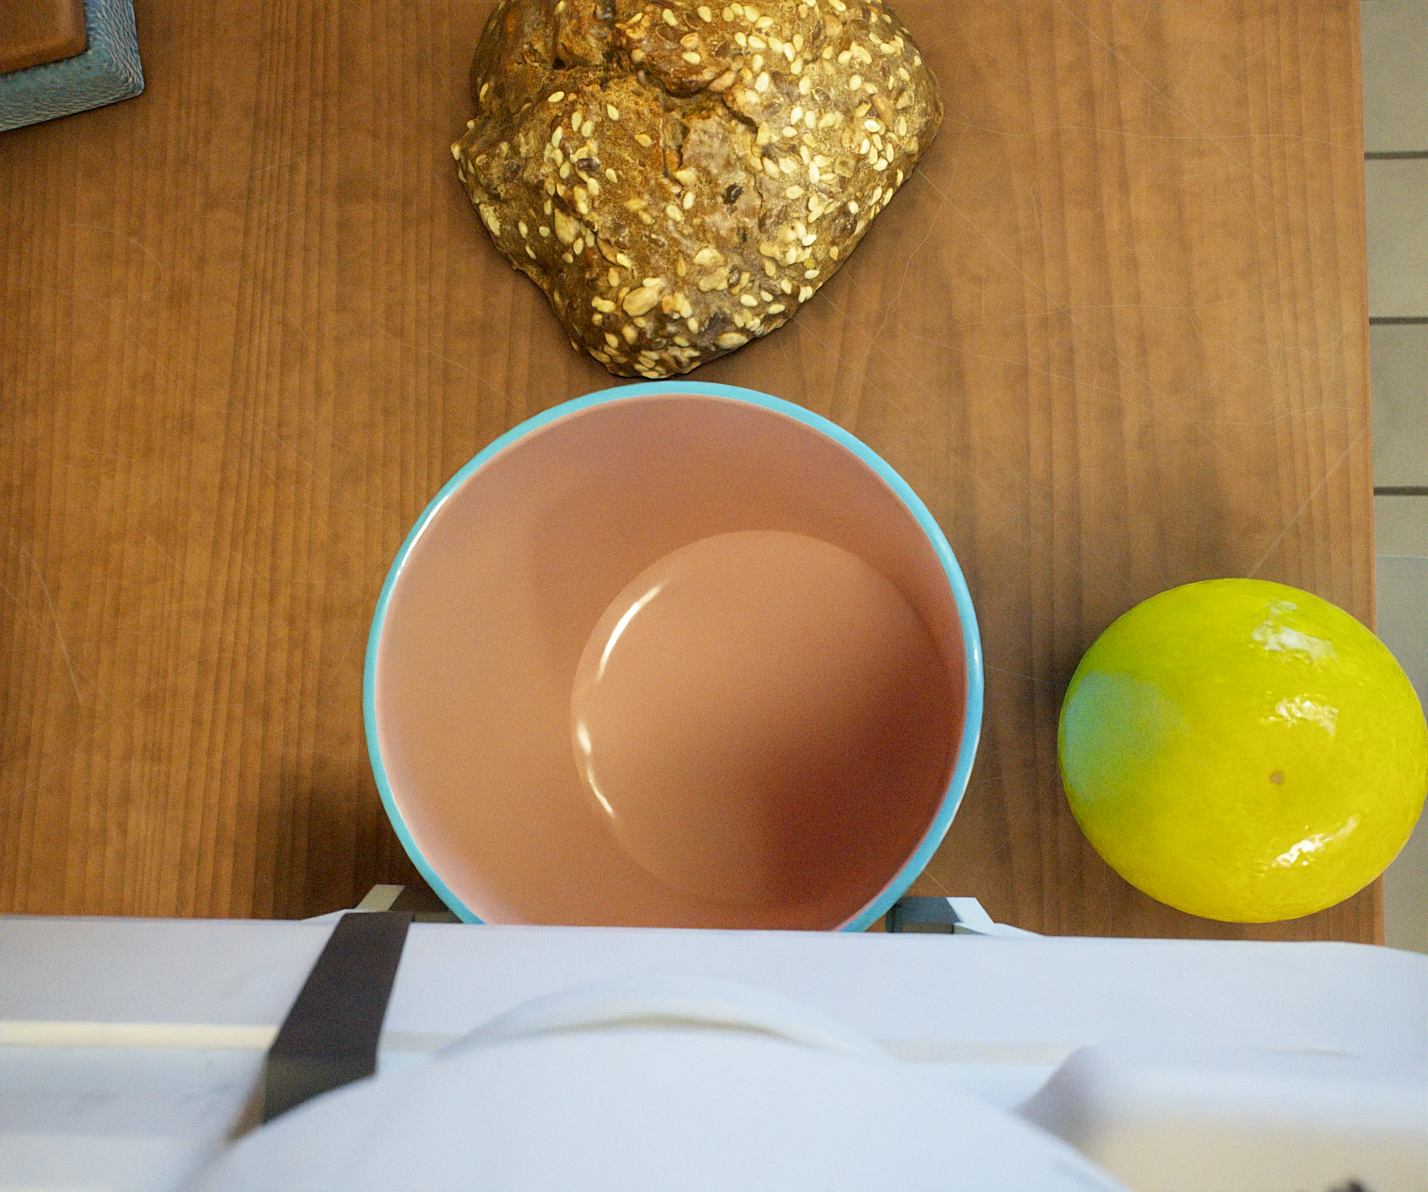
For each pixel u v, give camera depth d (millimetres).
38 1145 114
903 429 329
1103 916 307
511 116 331
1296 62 326
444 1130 67
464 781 243
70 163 372
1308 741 238
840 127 308
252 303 359
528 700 291
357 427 350
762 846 314
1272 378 317
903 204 336
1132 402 321
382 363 351
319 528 348
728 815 317
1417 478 1171
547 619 291
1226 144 326
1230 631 250
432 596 229
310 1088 111
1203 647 249
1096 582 317
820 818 313
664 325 318
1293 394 316
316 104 363
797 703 318
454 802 233
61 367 364
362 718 339
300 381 354
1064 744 273
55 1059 138
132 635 351
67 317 366
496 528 238
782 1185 61
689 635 323
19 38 344
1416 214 1200
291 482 350
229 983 153
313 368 354
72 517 358
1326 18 326
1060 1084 115
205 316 360
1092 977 163
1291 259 320
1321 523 311
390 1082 75
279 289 358
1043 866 311
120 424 360
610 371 333
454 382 347
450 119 357
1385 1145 109
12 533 360
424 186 356
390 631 216
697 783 319
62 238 370
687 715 321
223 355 358
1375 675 246
